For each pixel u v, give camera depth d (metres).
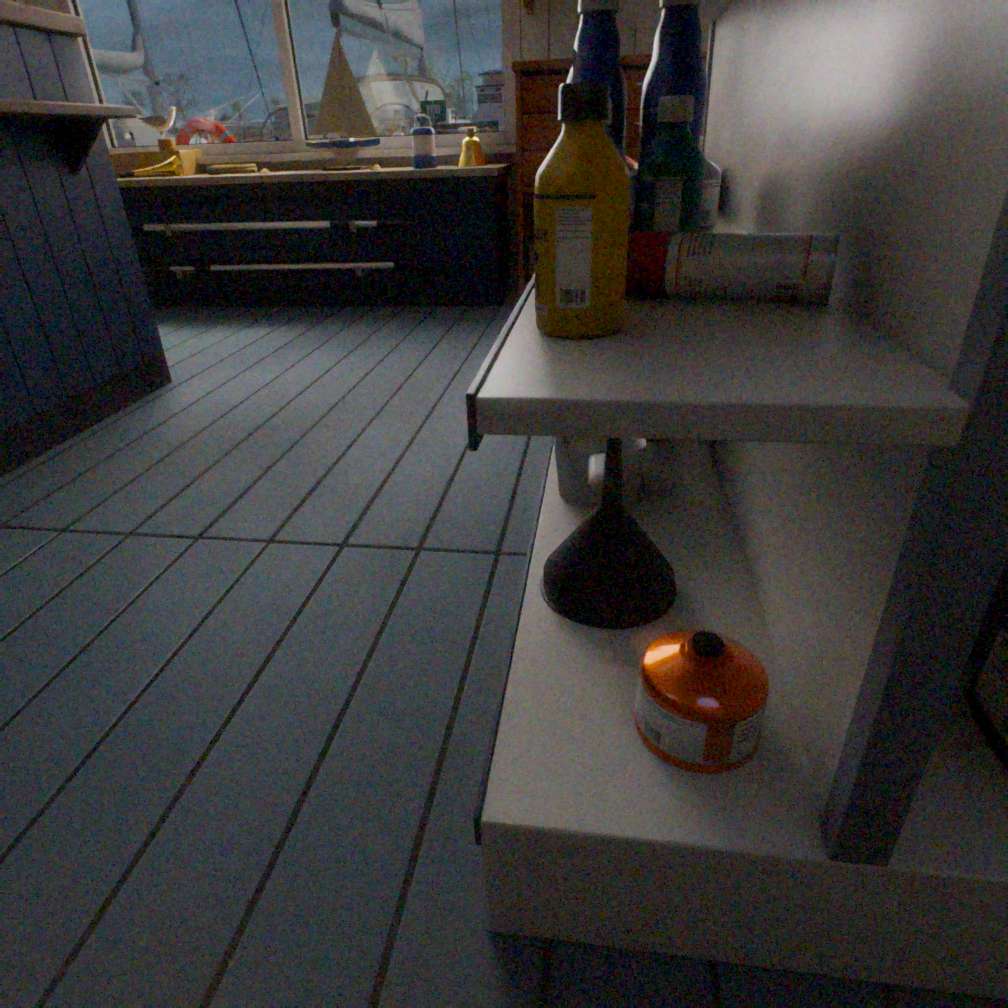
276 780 0.752
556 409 0.357
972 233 0.345
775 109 0.779
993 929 0.499
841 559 0.511
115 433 1.703
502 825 0.526
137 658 0.941
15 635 0.997
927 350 0.388
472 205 2.682
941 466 0.351
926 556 0.364
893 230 0.441
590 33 0.654
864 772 0.443
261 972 0.577
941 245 0.377
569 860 0.534
